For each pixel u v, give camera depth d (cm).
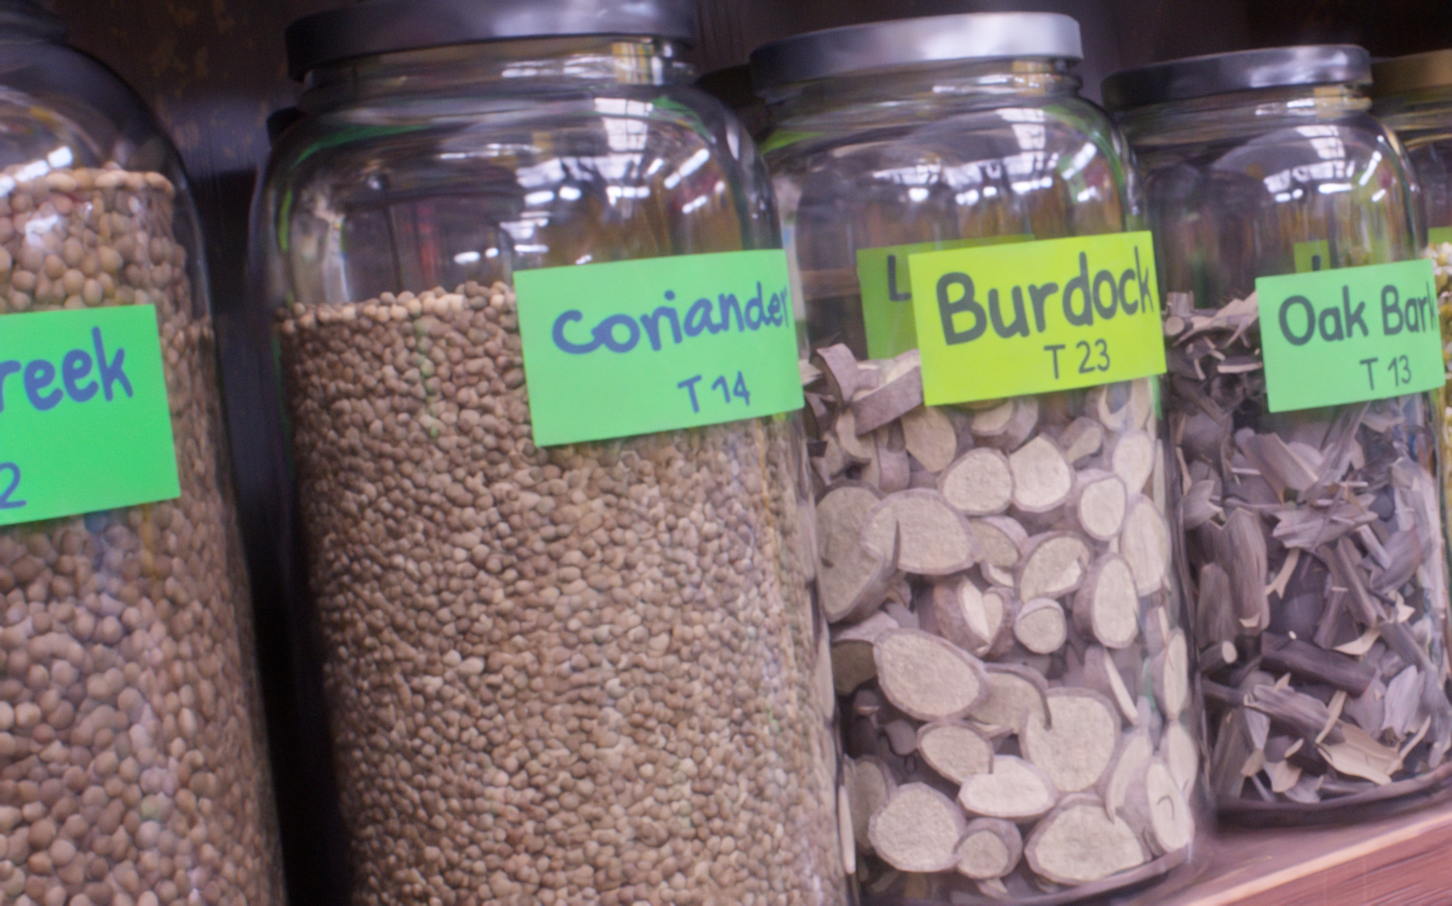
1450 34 131.8
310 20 65.4
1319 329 82.4
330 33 65.0
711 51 100.8
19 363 54.2
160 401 57.4
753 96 89.9
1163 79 83.7
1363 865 81.1
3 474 53.8
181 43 86.5
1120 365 75.5
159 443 57.2
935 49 74.0
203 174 86.8
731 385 66.1
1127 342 75.8
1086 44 114.5
